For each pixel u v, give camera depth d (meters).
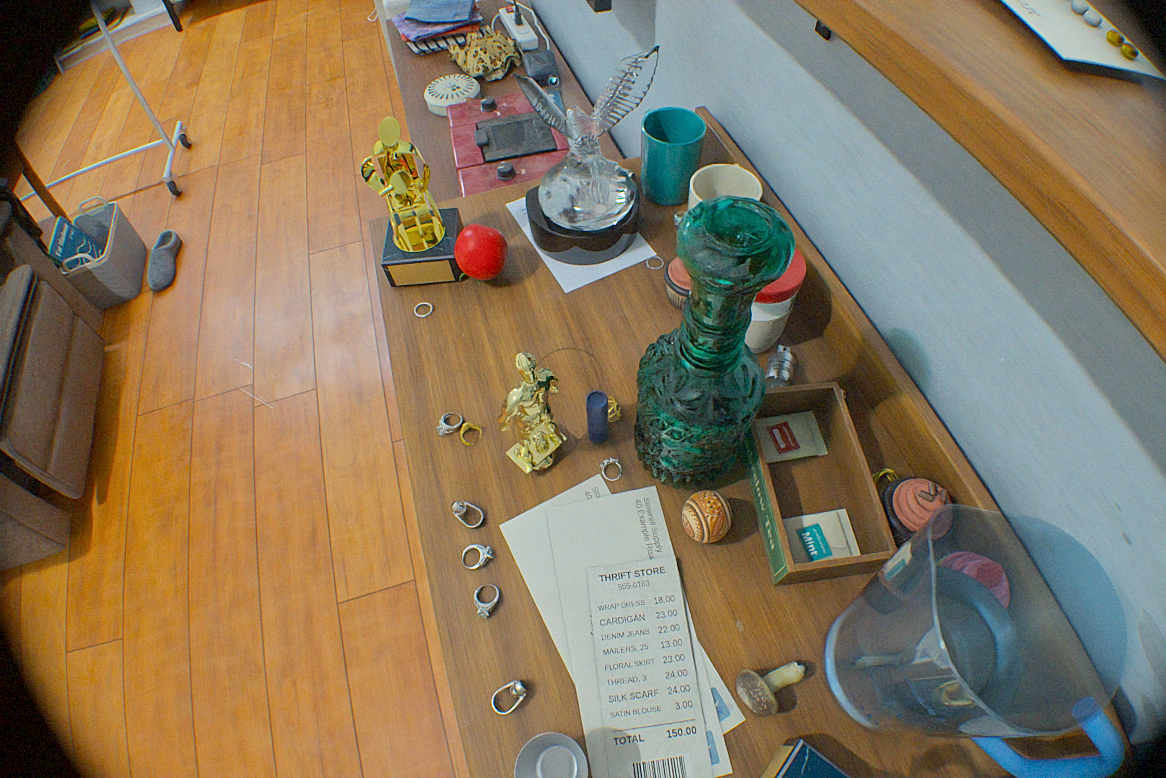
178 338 1.718
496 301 0.652
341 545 1.370
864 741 0.416
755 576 0.487
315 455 1.499
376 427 1.543
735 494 0.526
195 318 1.760
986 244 0.418
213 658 1.220
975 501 0.459
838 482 0.525
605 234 0.645
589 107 1.270
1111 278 0.139
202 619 1.267
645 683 0.440
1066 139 0.149
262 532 1.385
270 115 2.380
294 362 1.661
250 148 2.250
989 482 0.483
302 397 1.596
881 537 0.460
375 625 1.271
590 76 1.287
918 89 0.184
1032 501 0.439
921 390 0.541
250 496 1.436
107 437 1.528
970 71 0.167
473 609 0.474
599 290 0.660
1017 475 0.449
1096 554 0.386
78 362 1.414
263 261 1.889
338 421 1.554
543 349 0.616
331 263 1.875
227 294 1.812
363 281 1.828
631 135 1.140
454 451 0.552
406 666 1.224
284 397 1.596
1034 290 0.387
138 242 1.884
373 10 2.877
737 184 0.645
